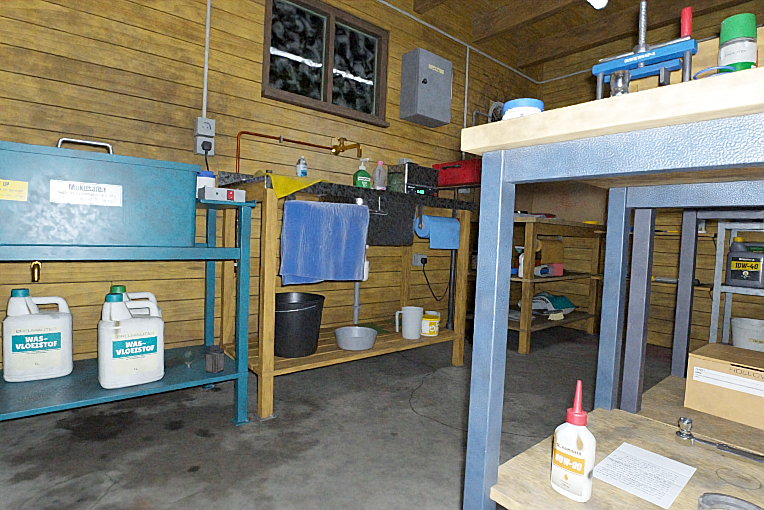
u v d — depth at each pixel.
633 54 0.808
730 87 0.376
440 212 2.314
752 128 0.389
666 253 2.766
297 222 1.441
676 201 0.862
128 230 1.179
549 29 2.993
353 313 2.367
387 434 1.416
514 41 3.211
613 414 0.942
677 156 0.441
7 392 1.152
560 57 3.365
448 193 2.854
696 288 2.388
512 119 0.566
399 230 1.920
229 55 1.841
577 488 0.609
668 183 0.861
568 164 0.539
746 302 2.434
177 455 1.216
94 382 1.272
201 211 1.808
